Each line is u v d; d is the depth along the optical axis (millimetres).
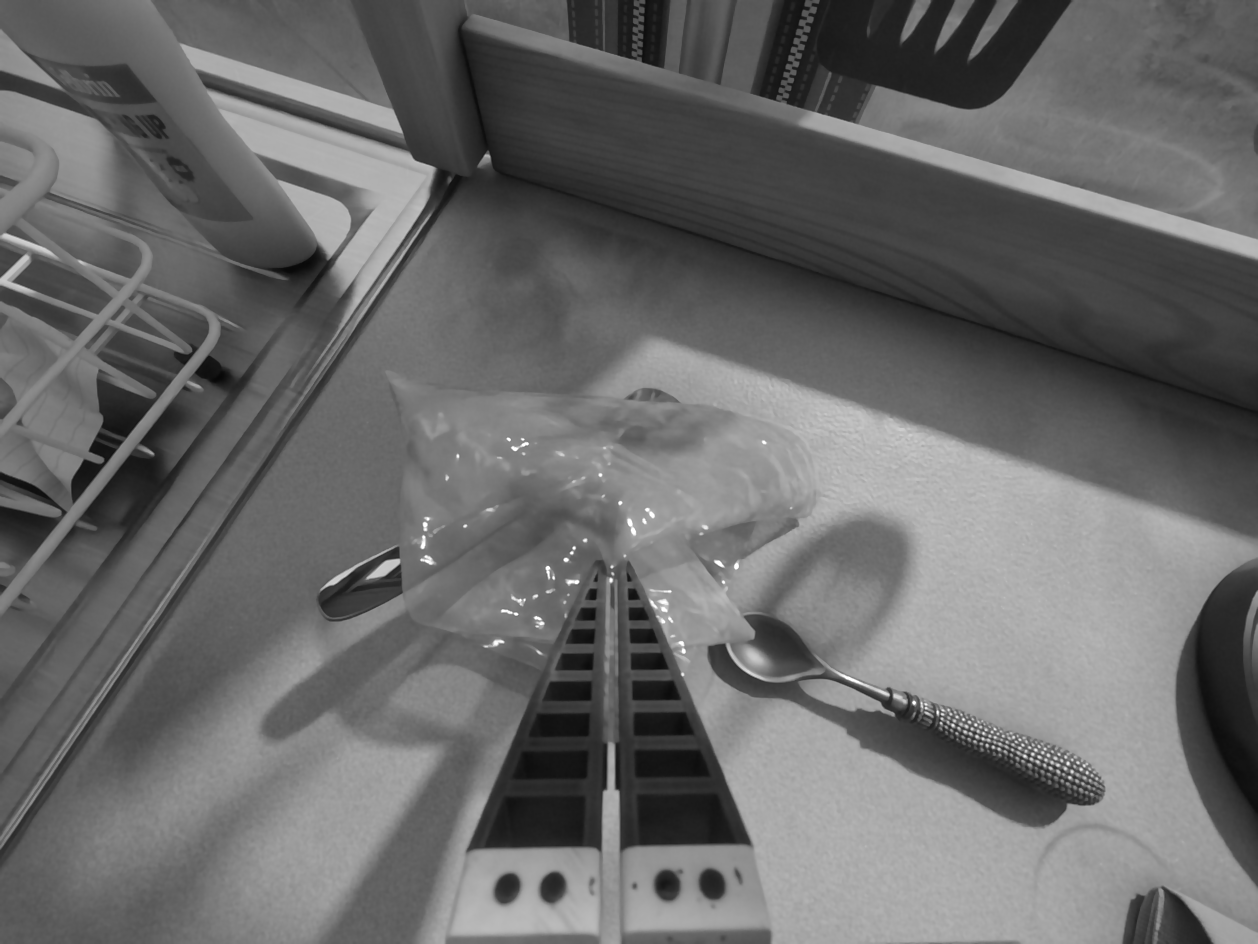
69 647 244
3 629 252
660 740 109
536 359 311
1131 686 258
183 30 2385
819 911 221
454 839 225
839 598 268
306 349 305
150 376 301
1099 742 248
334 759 234
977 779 241
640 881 84
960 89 200
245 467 277
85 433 260
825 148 266
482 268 334
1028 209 257
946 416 308
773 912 220
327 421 292
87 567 263
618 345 317
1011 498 291
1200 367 301
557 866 86
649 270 338
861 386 313
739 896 82
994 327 328
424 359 308
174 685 242
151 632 252
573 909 80
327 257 337
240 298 324
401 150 362
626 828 91
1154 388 320
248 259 319
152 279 326
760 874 225
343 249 332
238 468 276
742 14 295
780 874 225
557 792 98
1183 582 277
